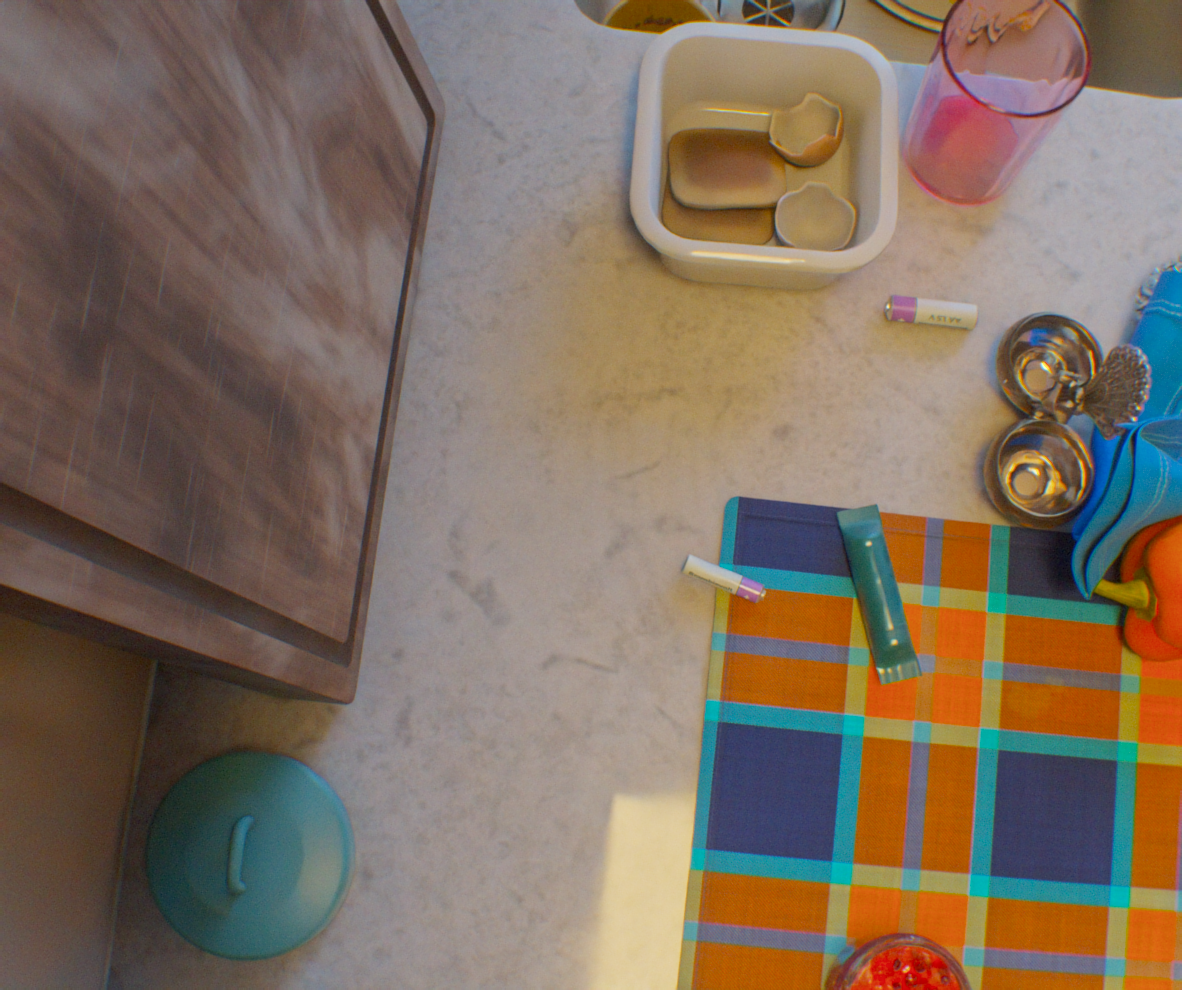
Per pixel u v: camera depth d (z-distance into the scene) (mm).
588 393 763
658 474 753
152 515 480
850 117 782
